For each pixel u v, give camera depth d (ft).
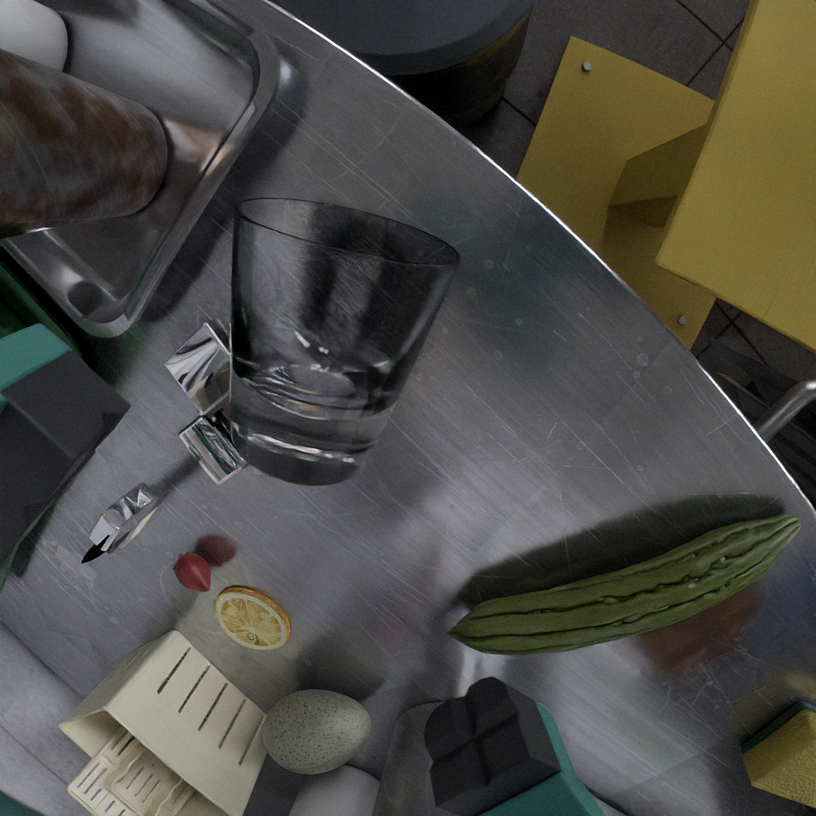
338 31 1.490
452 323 0.743
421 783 0.793
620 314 0.665
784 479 0.648
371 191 0.717
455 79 1.780
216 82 0.716
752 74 0.596
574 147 2.808
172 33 0.708
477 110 2.628
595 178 2.829
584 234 2.956
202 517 1.000
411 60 1.478
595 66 2.606
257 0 0.666
